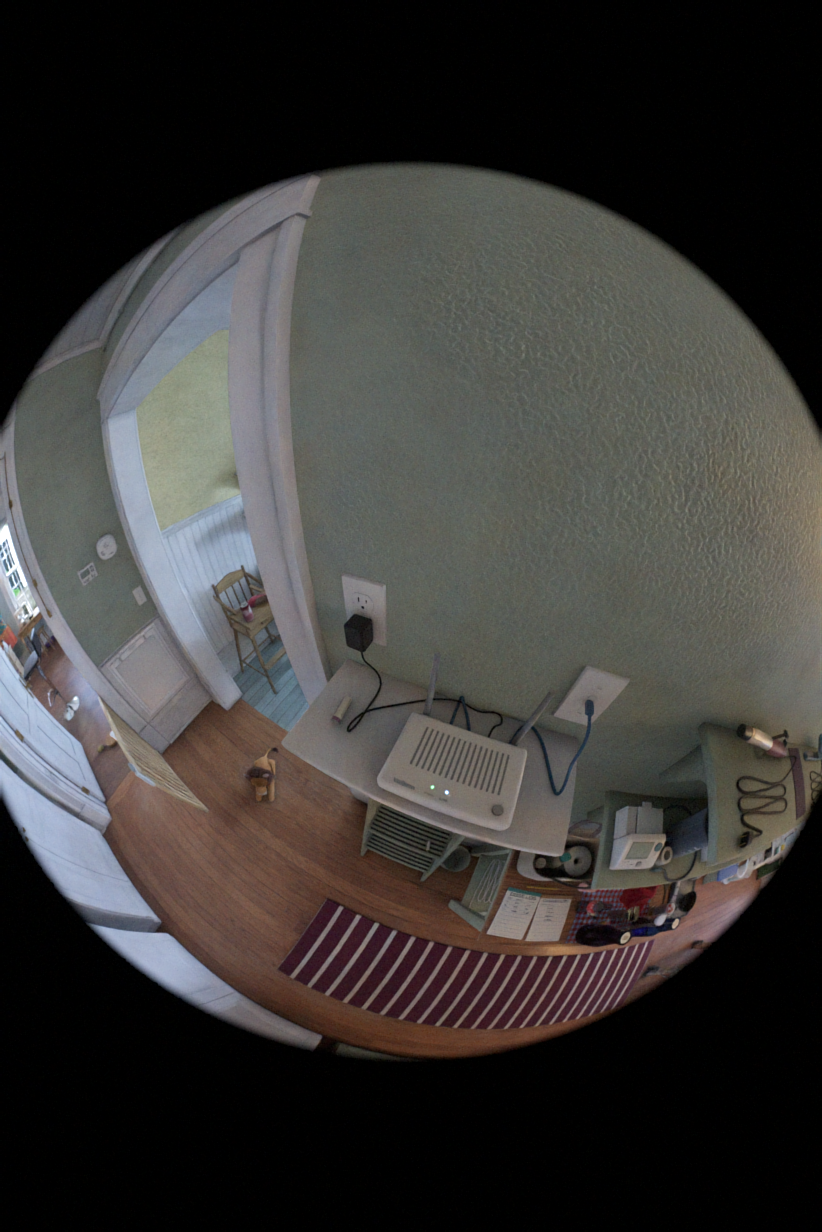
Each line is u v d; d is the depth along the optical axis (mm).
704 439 102
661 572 190
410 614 363
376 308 150
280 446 265
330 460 276
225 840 1034
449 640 361
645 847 252
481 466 220
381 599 362
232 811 1206
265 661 2254
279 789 1404
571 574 240
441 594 323
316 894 903
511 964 498
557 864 502
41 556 409
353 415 234
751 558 117
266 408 238
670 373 87
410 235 76
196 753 1460
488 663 356
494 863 951
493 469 217
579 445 171
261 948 497
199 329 259
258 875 915
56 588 549
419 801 278
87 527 681
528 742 366
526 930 390
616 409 137
